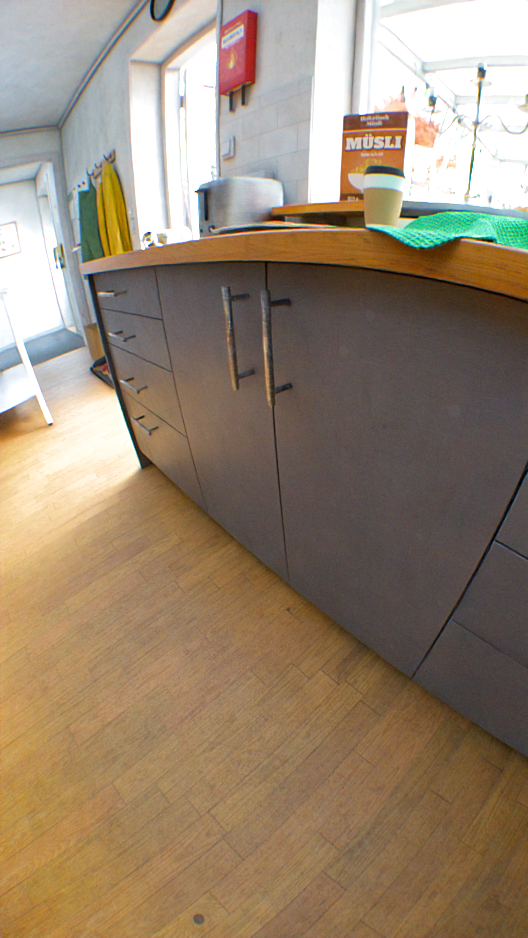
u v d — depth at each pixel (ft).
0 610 2.737
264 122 2.446
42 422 5.889
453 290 0.914
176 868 1.464
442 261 0.781
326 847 1.698
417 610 1.886
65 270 9.844
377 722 2.417
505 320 0.863
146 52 2.495
